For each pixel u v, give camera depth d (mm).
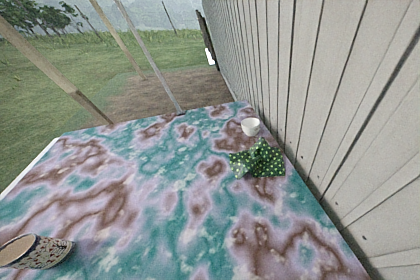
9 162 1763
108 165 721
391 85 279
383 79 277
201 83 3581
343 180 489
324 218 541
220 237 496
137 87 3401
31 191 619
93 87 3400
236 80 1930
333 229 514
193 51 6139
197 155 769
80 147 813
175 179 662
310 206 573
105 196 603
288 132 812
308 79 491
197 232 507
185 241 488
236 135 889
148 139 862
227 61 2186
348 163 443
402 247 355
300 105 590
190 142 843
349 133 395
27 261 381
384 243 405
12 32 1324
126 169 703
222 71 3521
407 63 242
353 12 291
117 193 613
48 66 1533
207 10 2626
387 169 331
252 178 667
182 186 637
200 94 3132
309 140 621
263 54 810
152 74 4054
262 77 942
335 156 480
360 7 276
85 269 435
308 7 405
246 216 546
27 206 573
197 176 674
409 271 357
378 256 435
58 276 424
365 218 445
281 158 730
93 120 2415
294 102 644
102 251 468
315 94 491
